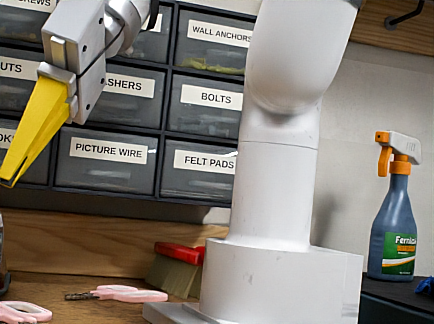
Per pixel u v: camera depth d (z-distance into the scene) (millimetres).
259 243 693
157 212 1149
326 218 1248
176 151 985
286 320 672
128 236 1092
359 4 620
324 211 1247
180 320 686
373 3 1262
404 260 1109
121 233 1088
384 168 1105
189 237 1123
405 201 1120
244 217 705
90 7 644
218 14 1019
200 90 997
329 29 610
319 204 1244
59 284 960
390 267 1096
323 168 1247
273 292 670
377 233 1107
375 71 1283
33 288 904
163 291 995
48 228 1053
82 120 732
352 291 711
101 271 1077
